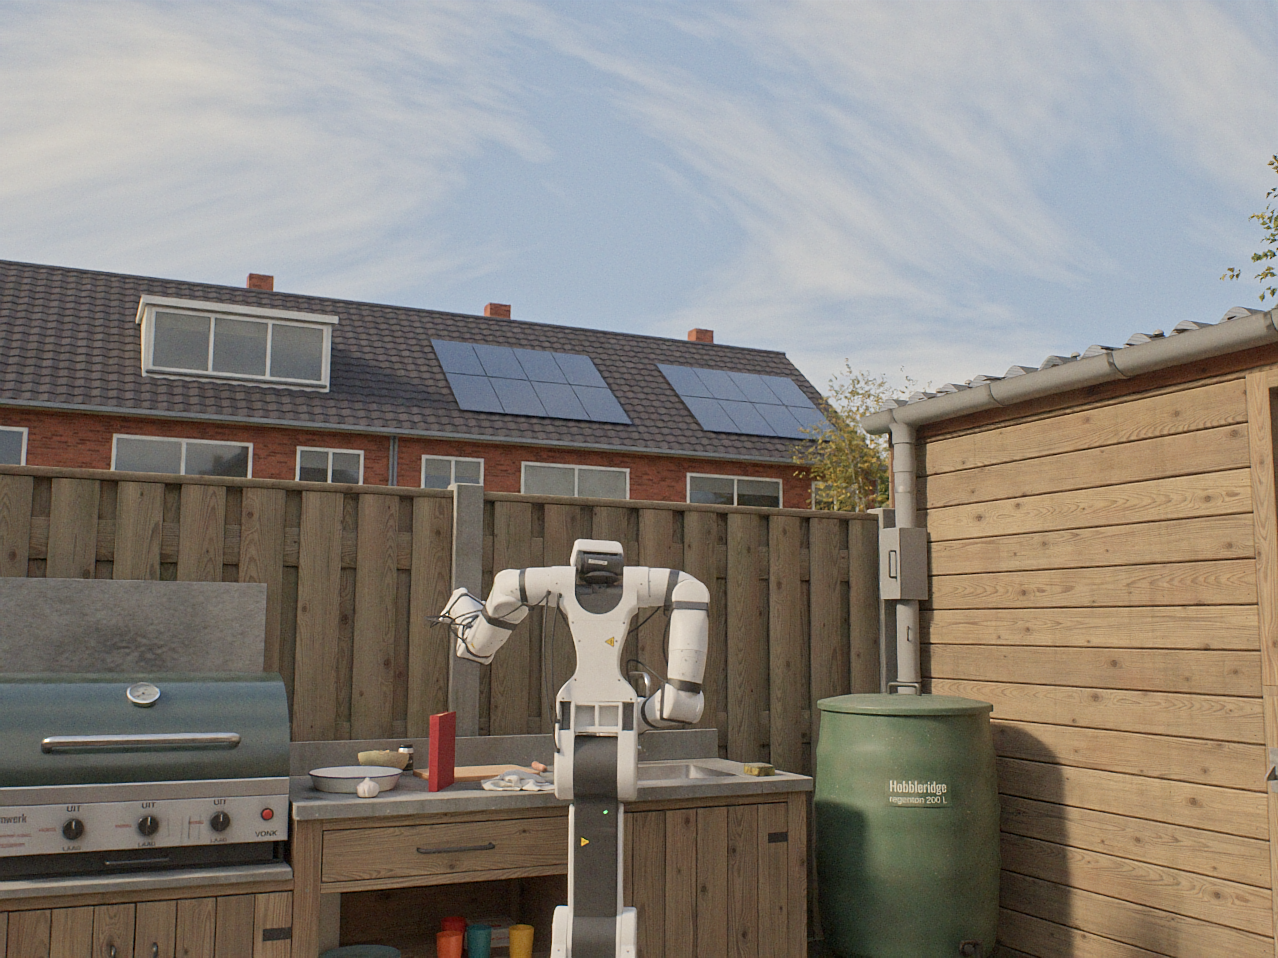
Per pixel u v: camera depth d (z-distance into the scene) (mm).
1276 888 3227
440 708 3943
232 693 3183
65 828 2863
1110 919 3735
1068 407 4045
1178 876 3517
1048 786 4008
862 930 3762
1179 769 3541
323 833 3112
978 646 4363
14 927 2788
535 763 3848
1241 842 3337
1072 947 3866
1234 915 3339
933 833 3721
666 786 3512
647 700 3079
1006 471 4285
